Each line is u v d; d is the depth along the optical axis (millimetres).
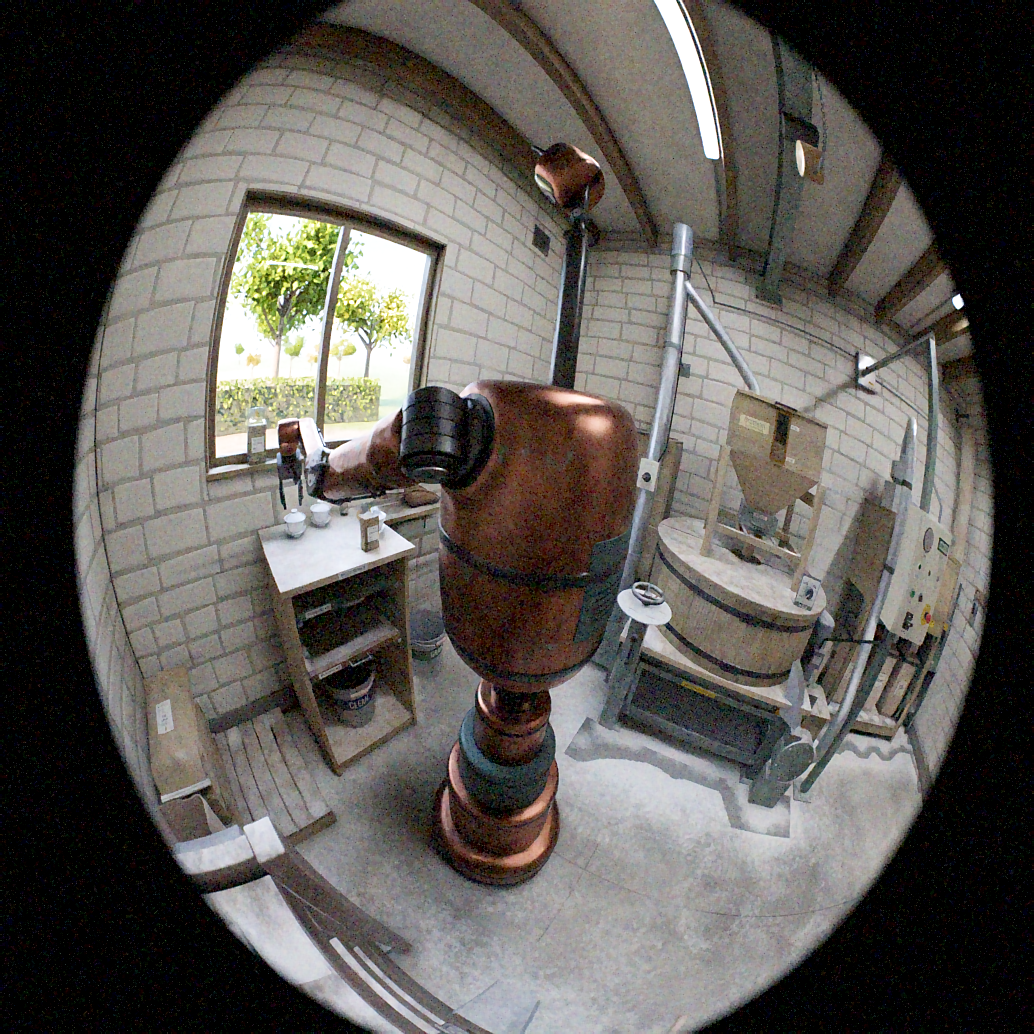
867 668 1225
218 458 766
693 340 2202
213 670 741
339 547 1028
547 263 2203
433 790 1103
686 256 1491
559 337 555
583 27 401
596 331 2657
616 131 1114
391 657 1388
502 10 287
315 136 548
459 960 419
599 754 1433
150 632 410
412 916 542
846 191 453
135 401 290
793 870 502
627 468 521
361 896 531
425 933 491
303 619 836
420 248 1343
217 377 683
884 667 1041
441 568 585
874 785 564
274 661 1070
